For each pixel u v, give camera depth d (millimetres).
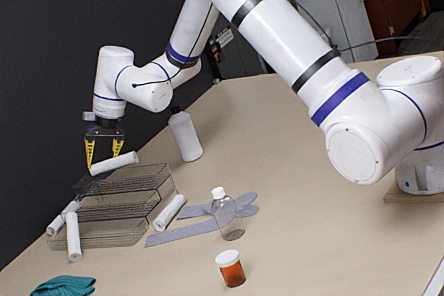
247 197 2568
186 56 2633
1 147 2711
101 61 2688
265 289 2103
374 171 2045
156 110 2620
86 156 2995
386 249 2085
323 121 2094
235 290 2143
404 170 2240
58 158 2894
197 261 2332
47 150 2858
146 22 3287
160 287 2274
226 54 4992
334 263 2105
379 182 2392
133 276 2374
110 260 2502
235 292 2134
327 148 2113
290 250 2226
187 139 2917
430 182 2197
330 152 2113
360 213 2276
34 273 2587
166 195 2774
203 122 3246
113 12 3149
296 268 2141
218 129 3133
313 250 2190
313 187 2493
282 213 2415
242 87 3450
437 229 2090
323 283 2045
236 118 3172
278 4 2123
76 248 2554
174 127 2904
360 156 2052
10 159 2735
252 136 2973
